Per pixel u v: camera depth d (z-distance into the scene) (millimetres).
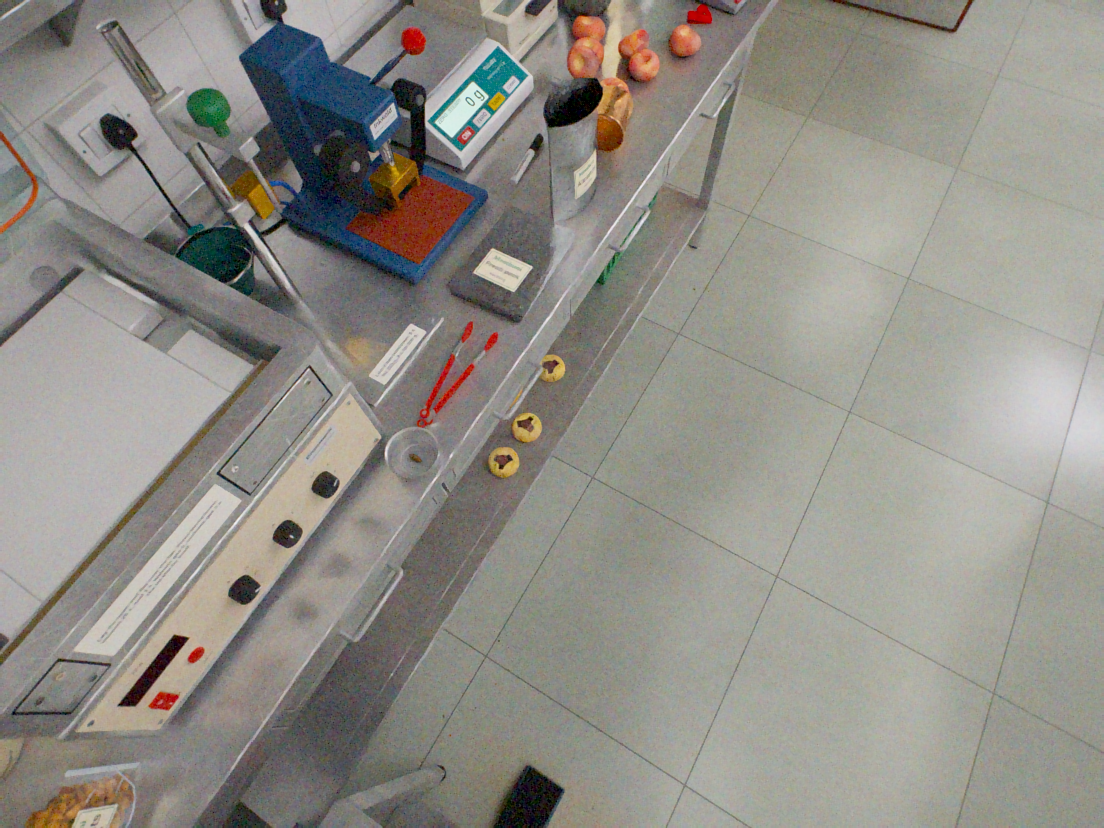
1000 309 2121
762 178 2407
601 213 1188
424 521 1101
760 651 1689
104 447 759
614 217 1182
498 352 1065
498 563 1814
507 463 1698
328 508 922
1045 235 2247
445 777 1588
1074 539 1787
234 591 788
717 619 1728
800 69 2661
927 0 2666
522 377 1210
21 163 732
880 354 2063
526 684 1674
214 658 839
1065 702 1613
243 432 683
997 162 2401
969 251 2228
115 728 720
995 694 1626
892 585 1750
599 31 1364
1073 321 2092
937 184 2365
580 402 1802
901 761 1569
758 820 1527
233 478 703
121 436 765
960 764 1562
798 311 2145
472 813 1553
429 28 1270
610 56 1377
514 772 1588
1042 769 1552
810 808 1533
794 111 2555
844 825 1516
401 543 1053
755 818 1528
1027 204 2309
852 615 1720
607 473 1919
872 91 2589
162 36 1004
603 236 1164
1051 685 1630
